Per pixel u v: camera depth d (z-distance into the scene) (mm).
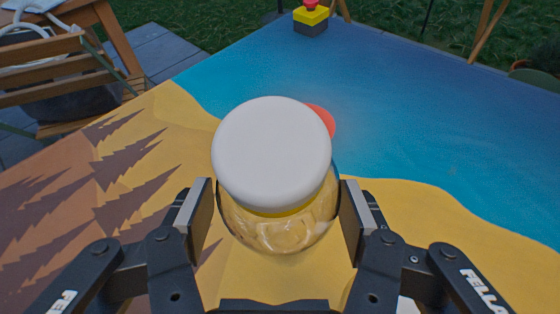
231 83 658
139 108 625
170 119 594
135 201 471
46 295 79
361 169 479
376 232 104
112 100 1038
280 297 362
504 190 435
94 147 558
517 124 517
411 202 433
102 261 90
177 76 692
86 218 457
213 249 409
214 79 673
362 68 658
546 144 484
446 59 657
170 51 2187
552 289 346
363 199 124
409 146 503
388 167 477
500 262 370
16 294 389
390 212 425
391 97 588
